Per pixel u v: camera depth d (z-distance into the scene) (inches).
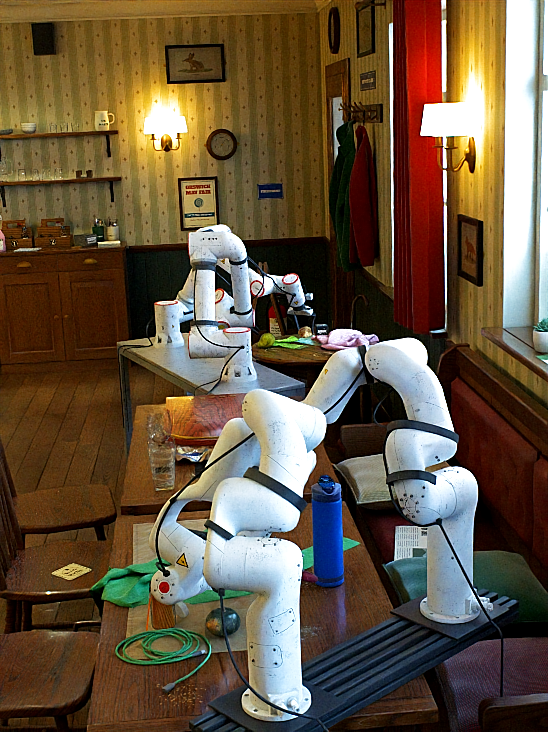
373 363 85.29
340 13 270.57
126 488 125.51
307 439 78.67
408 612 87.74
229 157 318.07
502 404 133.88
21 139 312.44
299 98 316.50
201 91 313.64
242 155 318.93
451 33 161.44
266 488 73.20
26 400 282.19
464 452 151.30
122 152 315.75
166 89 312.66
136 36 308.54
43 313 308.88
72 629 140.32
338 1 272.76
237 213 322.79
